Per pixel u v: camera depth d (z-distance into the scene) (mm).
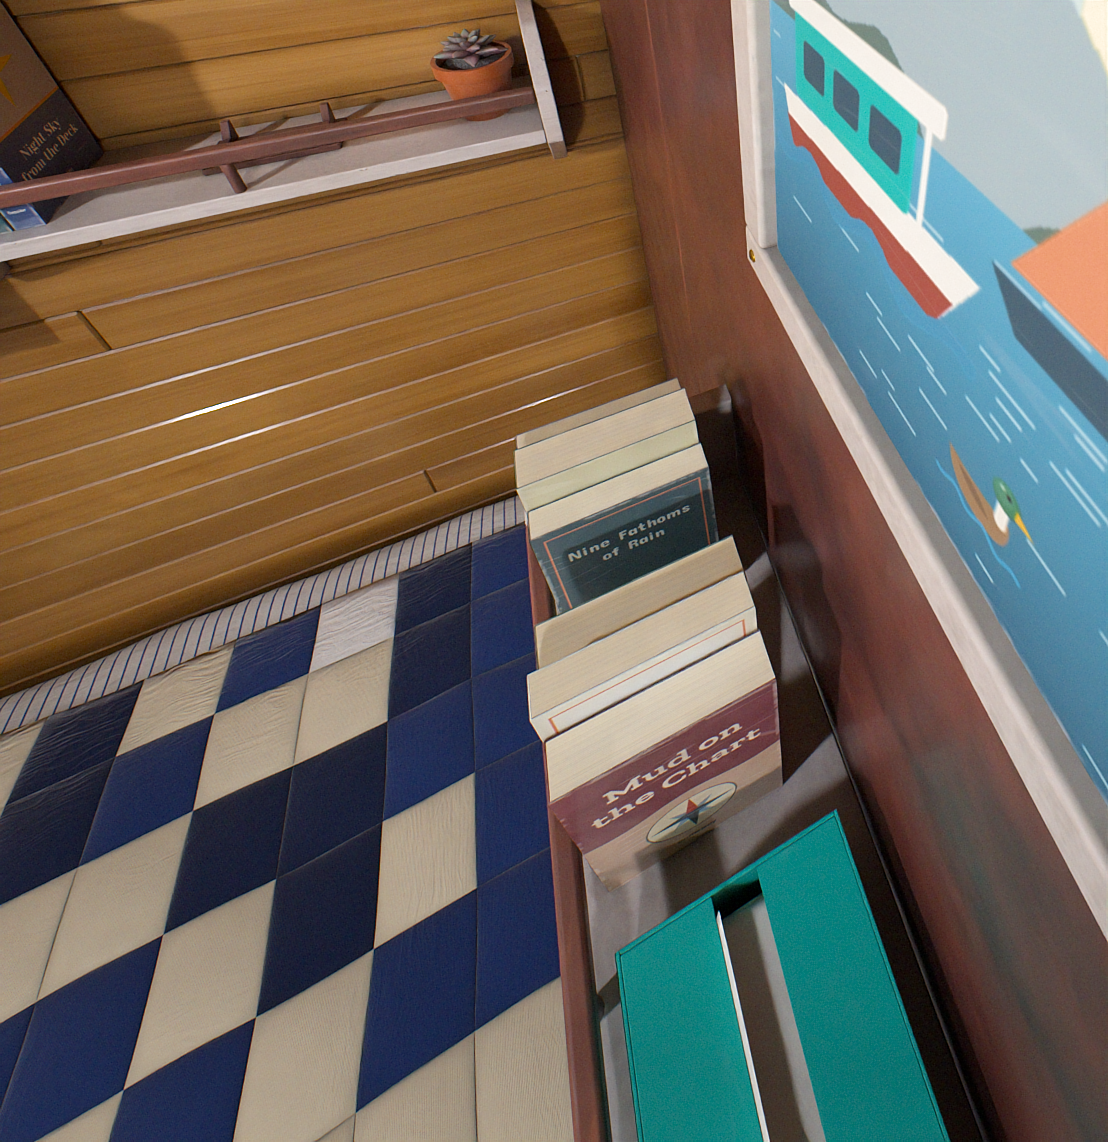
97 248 746
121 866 780
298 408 949
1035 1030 225
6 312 738
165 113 710
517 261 982
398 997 701
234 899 759
